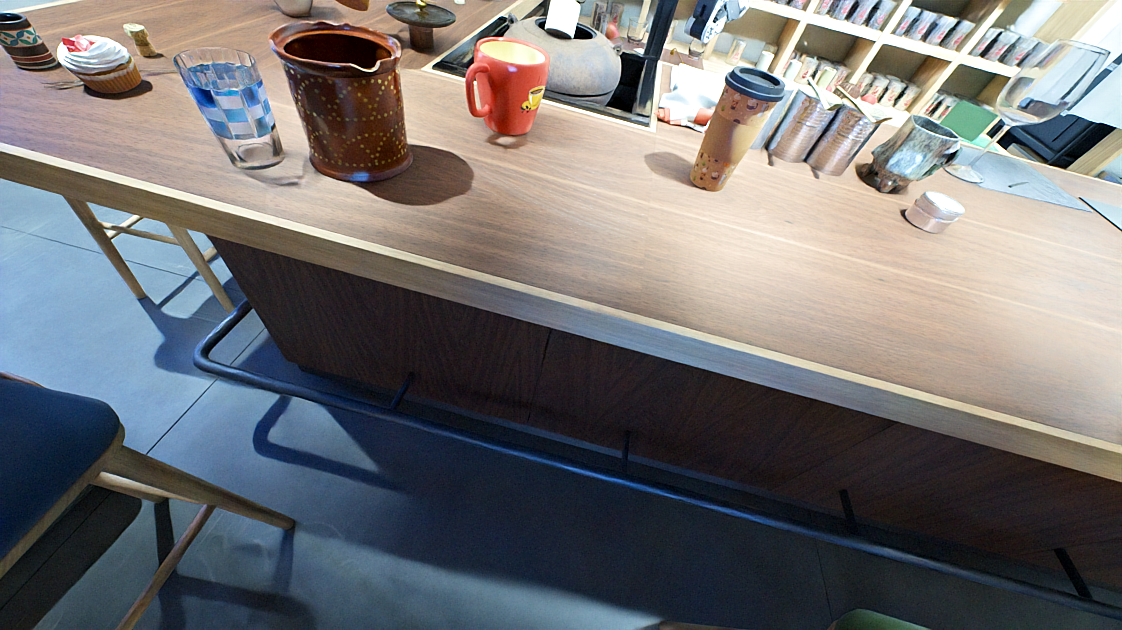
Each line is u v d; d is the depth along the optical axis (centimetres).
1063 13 171.7
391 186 49.6
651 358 85.9
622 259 48.2
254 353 130.5
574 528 113.2
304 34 44.4
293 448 114.0
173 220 44.6
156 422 112.2
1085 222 82.2
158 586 67.7
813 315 47.6
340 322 100.2
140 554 93.3
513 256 45.1
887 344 46.5
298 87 41.4
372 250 41.9
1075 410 44.7
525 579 103.3
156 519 98.1
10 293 129.3
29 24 50.7
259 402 120.6
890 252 60.4
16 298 128.6
